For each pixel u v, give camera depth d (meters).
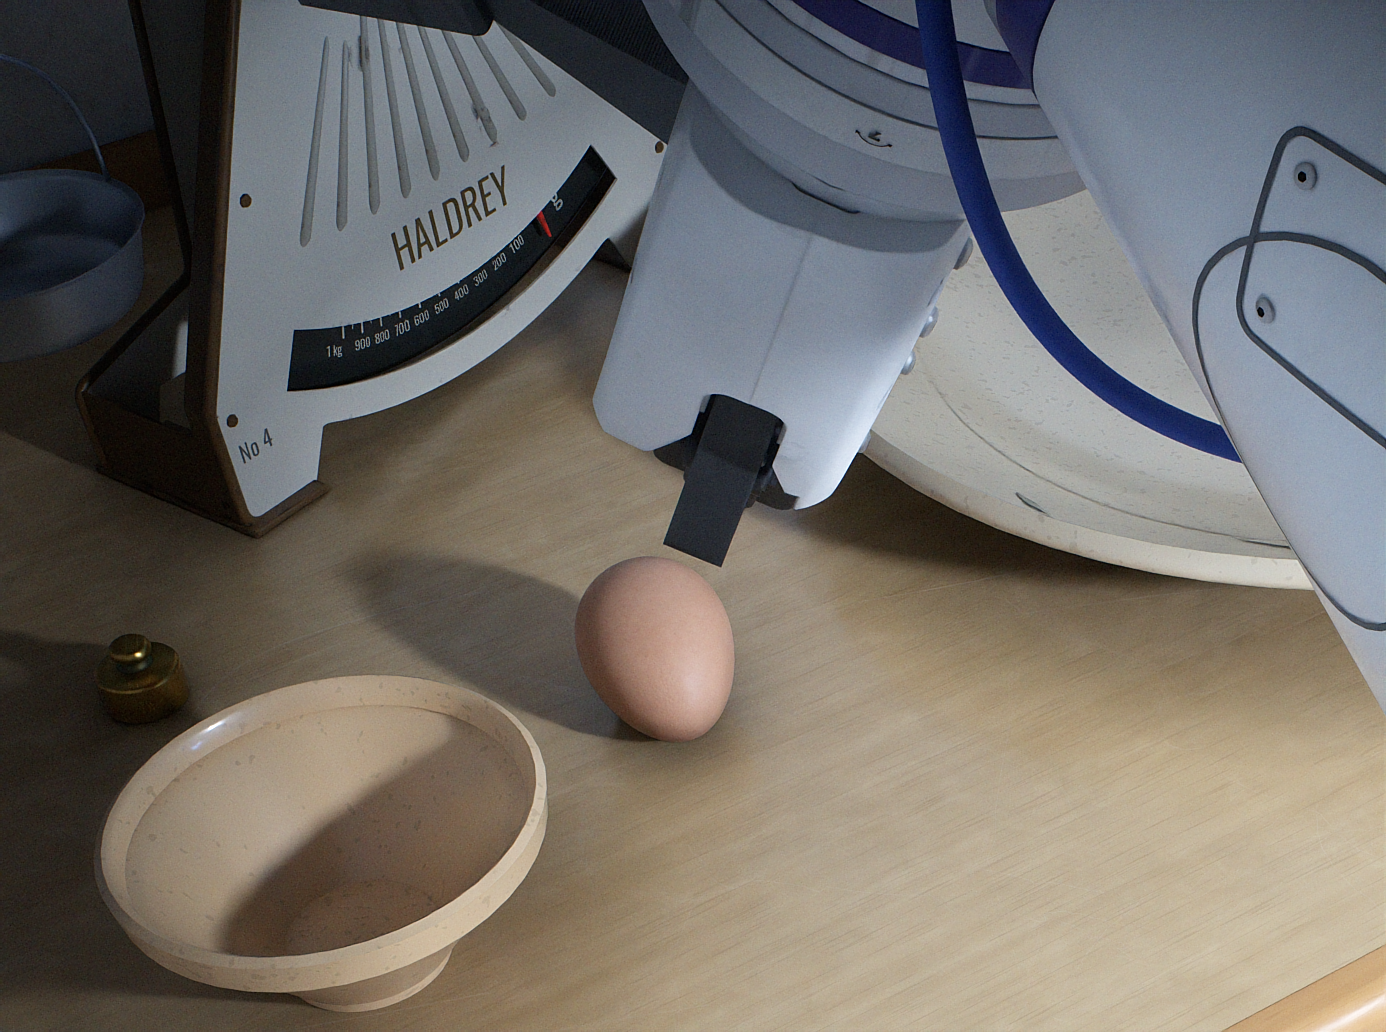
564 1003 0.660
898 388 0.800
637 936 0.677
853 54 0.350
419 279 0.837
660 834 0.705
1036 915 0.676
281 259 0.787
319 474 0.837
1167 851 0.691
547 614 0.778
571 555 0.799
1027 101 0.356
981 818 0.704
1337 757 0.715
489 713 0.668
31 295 0.748
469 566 0.798
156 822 0.655
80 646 0.777
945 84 0.297
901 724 0.734
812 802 0.712
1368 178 0.254
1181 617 0.763
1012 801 0.708
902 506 0.810
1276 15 0.255
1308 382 0.268
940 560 0.789
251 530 0.812
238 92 0.751
